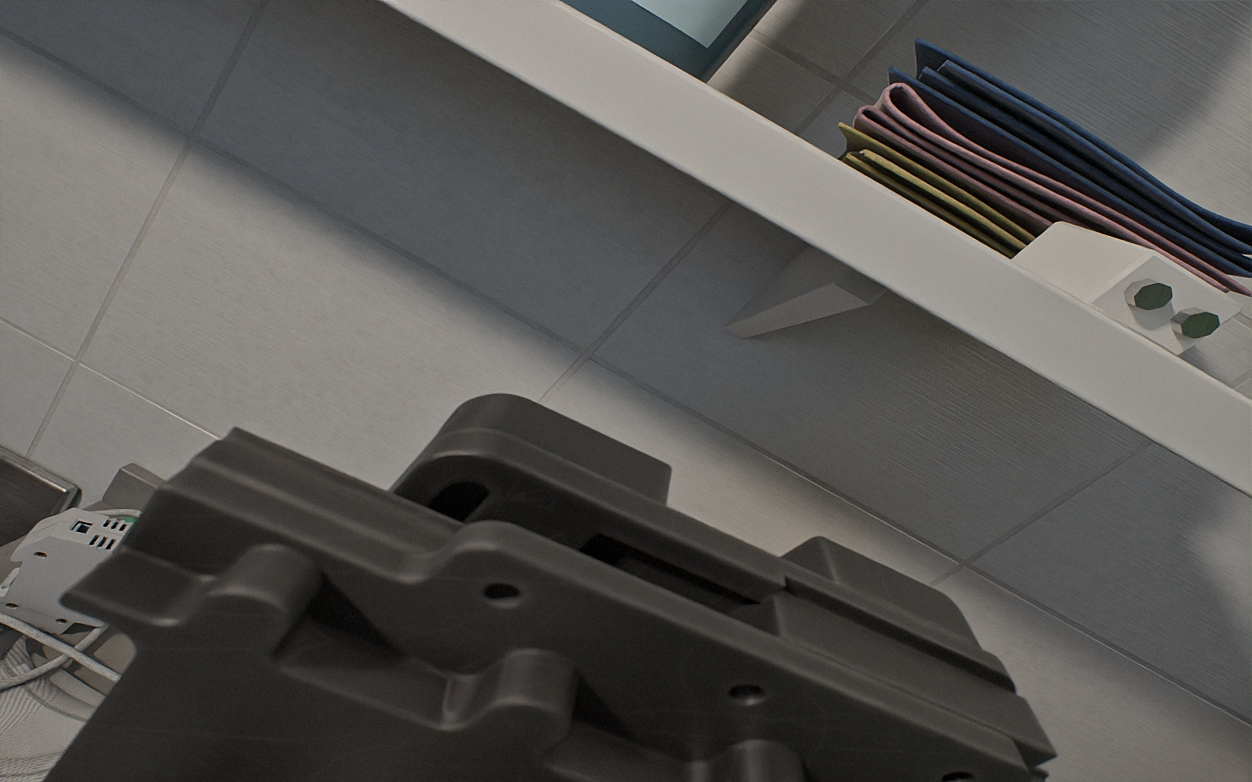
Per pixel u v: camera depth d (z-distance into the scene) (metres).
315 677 0.054
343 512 0.058
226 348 0.484
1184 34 0.326
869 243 0.153
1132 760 0.487
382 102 0.402
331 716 0.055
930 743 0.061
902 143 0.226
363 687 0.055
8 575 0.436
